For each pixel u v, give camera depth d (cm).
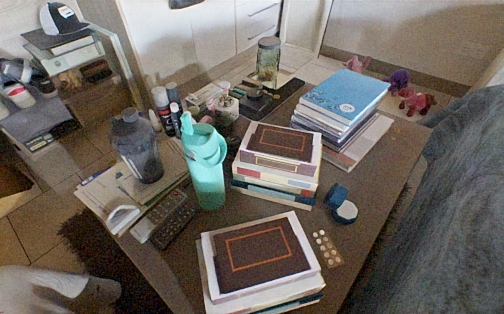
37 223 111.0
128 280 91.6
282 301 41.8
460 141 84.8
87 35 128.4
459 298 39.3
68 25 125.8
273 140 56.0
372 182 65.5
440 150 100.0
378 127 75.3
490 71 128.3
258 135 57.3
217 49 174.0
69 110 146.3
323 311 46.1
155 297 86.6
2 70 109.6
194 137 44.0
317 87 72.3
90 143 145.8
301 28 203.1
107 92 148.7
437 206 66.2
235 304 38.4
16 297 47.4
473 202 51.1
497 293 37.7
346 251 53.5
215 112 81.7
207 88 84.3
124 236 57.7
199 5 145.1
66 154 140.3
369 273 91.8
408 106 149.4
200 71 172.1
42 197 120.6
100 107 150.1
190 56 158.9
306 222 58.4
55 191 122.8
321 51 208.5
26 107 121.4
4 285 48.3
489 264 41.1
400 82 162.4
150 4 123.4
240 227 42.6
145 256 54.3
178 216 58.6
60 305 56.2
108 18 126.1
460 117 93.1
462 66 153.1
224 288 35.6
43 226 109.9
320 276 40.5
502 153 57.2
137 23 123.2
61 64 126.1
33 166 134.9
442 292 41.3
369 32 176.7
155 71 144.7
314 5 186.9
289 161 52.6
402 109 156.6
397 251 72.3
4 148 145.6
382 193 63.1
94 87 140.3
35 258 100.2
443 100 161.5
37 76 133.5
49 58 119.5
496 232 44.7
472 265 42.0
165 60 146.2
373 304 57.2
